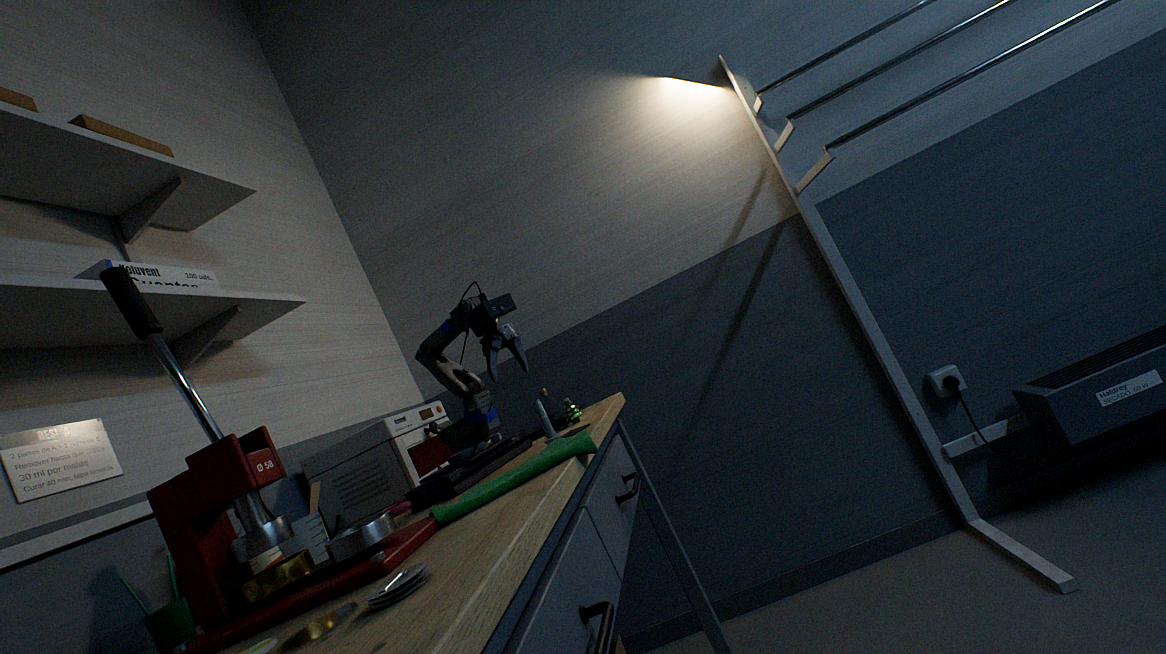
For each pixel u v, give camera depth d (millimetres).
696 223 1855
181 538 671
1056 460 1678
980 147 1707
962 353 1720
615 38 1896
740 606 1833
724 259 1840
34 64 1144
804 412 1801
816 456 1795
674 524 1874
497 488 715
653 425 1884
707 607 1344
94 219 1105
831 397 1786
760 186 1819
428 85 2013
